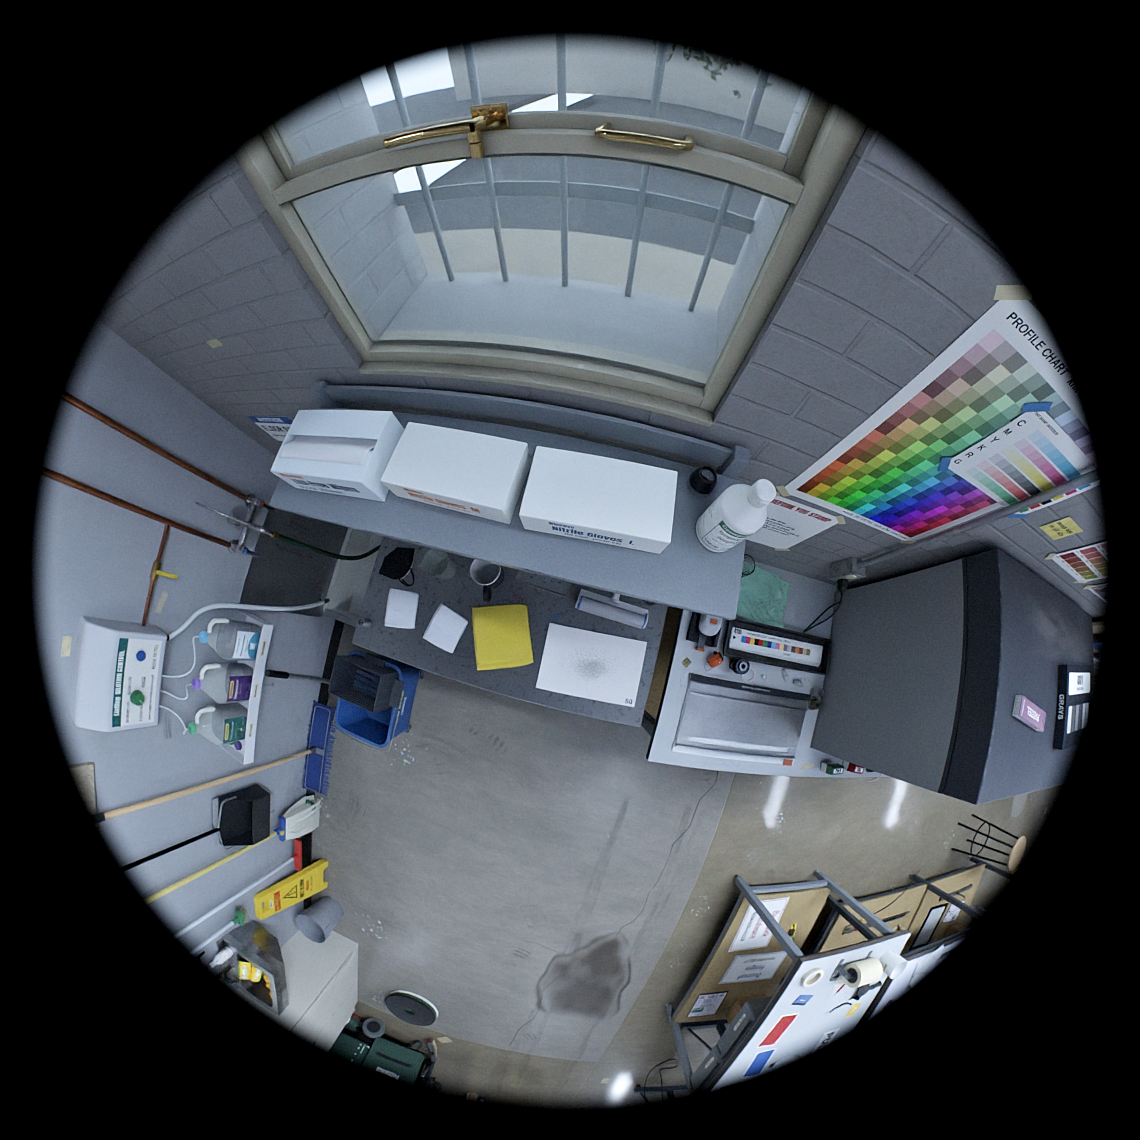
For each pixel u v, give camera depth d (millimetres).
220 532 955
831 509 641
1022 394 180
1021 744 327
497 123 169
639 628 1023
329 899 1491
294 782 1511
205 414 747
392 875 1599
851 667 882
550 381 539
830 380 350
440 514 578
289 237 263
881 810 1625
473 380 564
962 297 150
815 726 967
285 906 1147
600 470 522
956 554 572
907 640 675
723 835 1669
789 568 1060
